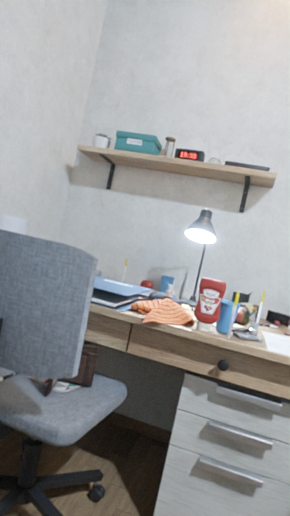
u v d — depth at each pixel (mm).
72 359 825
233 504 1106
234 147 1721
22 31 1349
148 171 1828
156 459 1612
